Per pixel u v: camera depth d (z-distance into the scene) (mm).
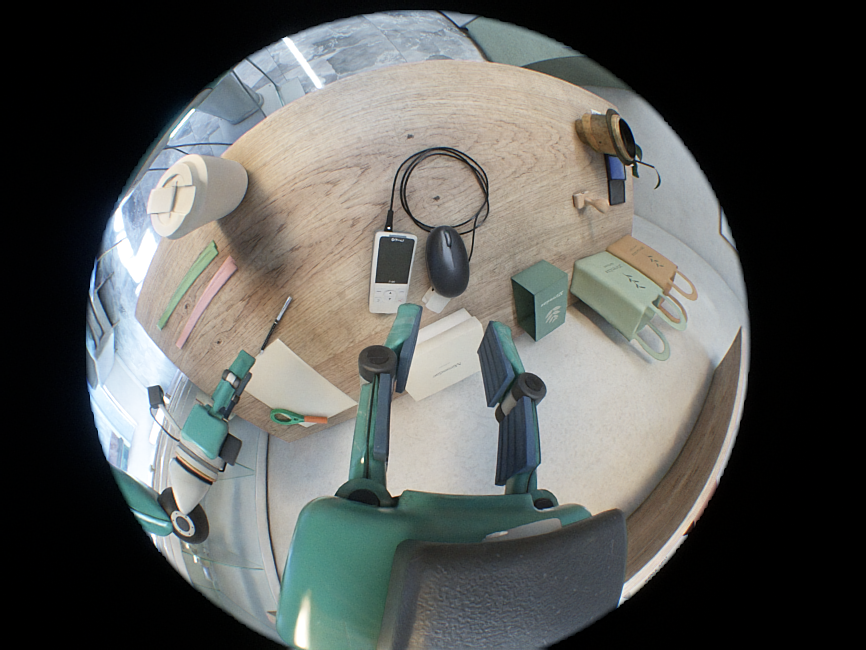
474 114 158
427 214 255
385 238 236
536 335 388
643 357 301
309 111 112
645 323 292
